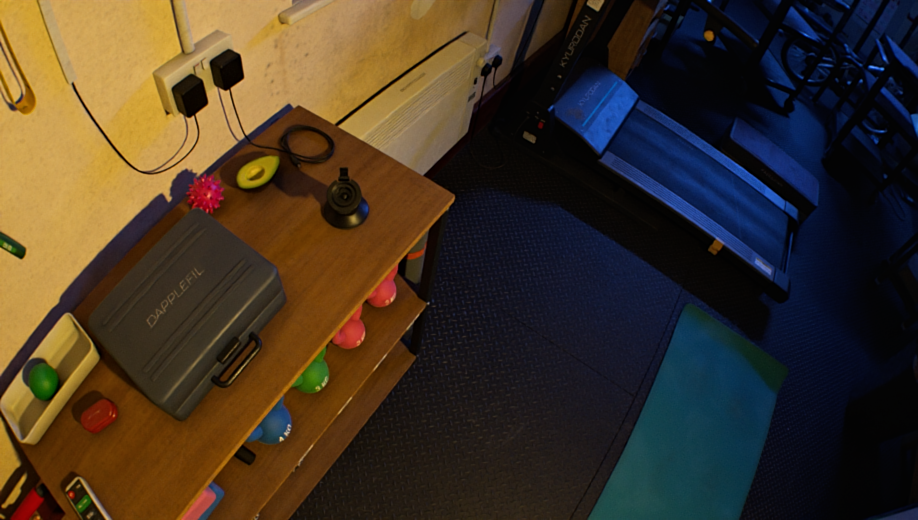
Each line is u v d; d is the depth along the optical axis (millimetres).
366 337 1172
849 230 2390
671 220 2132
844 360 1884
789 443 1637
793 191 2171
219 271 671
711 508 1475
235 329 656
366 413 1443
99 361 662
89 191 654
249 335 701
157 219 853
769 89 3037
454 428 1554
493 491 1464
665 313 1875
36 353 606
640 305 1878
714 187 2097
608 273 1933
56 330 638
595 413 1634
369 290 799
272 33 839
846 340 1948
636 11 2109
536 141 2091
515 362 1696
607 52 2293
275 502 1265
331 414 1068
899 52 1983
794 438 1651
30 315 631
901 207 2716
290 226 839
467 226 1954
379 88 1326
